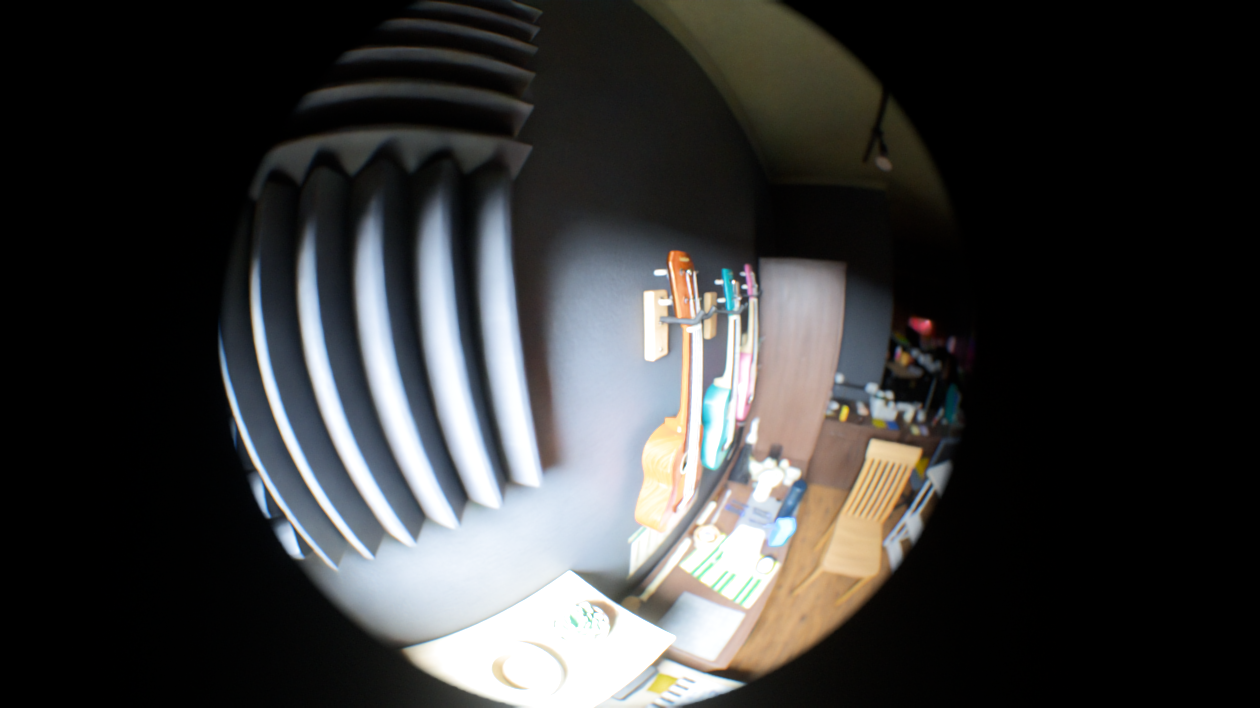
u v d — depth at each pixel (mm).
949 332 1641
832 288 877
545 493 298
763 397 1224
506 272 189
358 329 130
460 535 207
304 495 75
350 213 112
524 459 227
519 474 233
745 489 999
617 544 462
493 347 204
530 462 226
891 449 684
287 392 75
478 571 219
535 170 238
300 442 77
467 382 177
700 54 547
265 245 51
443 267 153
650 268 410
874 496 693
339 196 96
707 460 585
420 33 70
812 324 983
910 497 629
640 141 361
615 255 345
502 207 177
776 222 1941
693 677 207
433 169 137
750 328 760
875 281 1342
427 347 168
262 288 54
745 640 296
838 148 910
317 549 56
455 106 135
